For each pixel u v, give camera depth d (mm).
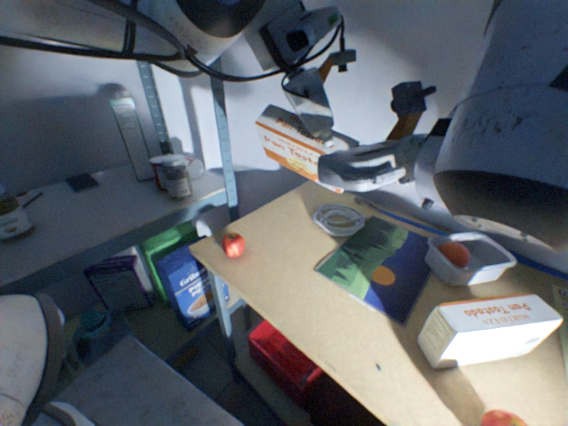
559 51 111
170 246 1043
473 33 586
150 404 520
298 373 1056
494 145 124
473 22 578
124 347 618
